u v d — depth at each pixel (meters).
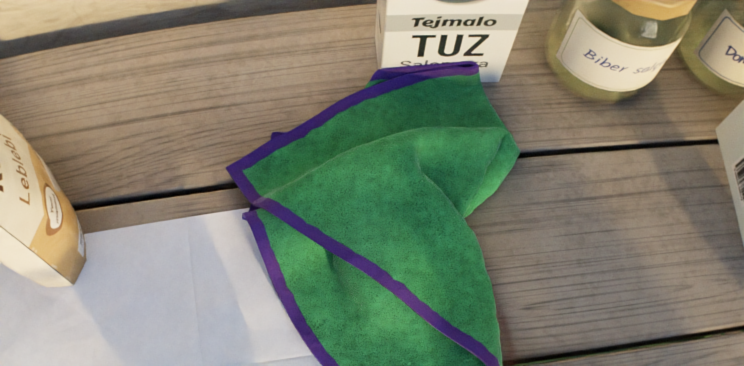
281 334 0.456
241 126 0.494
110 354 0.452
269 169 0.470
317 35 0.514
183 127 0.494
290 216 0.444
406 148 0.437
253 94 0.501
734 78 0.475
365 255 0.439
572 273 0.467
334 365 0.447
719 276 0.468
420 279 0.448
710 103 0.504
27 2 0.485
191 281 0.464
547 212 0.478
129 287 0.463
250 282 0.464
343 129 0.475
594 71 0.462
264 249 0.450
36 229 0.389
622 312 0.461
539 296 0.463
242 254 0.469
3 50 0.535
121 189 0.482
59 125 0.495
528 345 0.455
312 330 0.453
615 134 0.495
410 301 0.444
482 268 0.449
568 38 0.457
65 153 0.489
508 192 0.482
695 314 0.461
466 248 0.446
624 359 0.453
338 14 0.519
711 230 0.476
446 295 0.449
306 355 0.452
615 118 0.498
